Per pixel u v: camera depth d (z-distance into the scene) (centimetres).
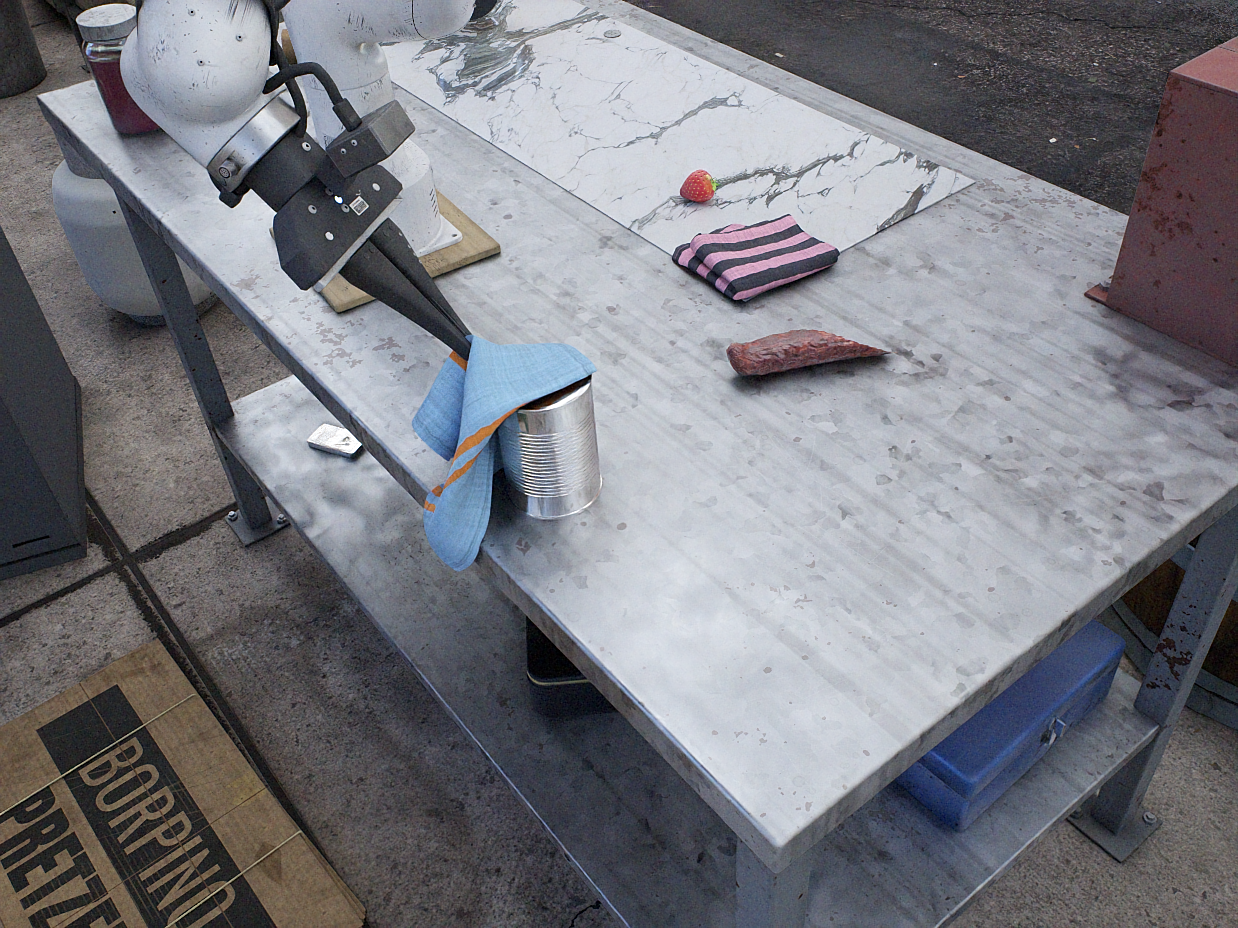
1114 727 135.3
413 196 113.1
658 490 91.2
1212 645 153.9
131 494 211.4
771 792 70.8
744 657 78.6
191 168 135.7
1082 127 294.8
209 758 164.0
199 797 159.4
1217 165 91.8
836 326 106.0
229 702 175.6
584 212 123.7
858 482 90.6
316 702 174.6
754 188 125.1
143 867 152.1
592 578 84.6
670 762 76.1
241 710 174.3
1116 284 104.1
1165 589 155.4
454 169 132.4
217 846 153.7
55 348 224.7
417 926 147.8
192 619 188.3
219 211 127.9
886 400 97.8
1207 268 96.4
